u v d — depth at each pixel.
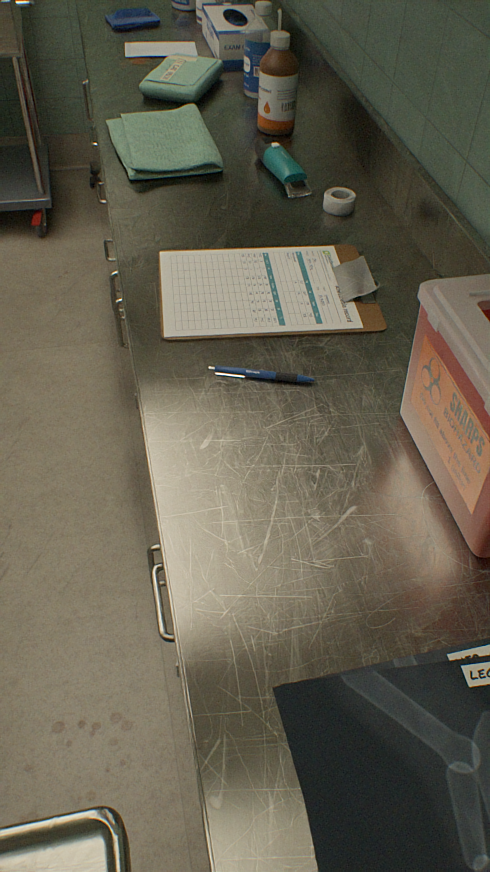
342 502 0.784
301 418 0.875
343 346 0.976
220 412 0.878
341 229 1.193
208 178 1.306
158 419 0.866
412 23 1.121
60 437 2.081
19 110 3.052
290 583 0.710
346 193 1.234
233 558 0.729
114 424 2.125
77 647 1.624
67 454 2.035
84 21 1.903
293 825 0.558
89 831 0.566
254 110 1.528
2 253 2.752
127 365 2.314
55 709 1.524
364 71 1.333
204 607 0.688
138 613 1.689
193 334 0.977
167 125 1.413
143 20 1.889
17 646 1.622
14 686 1.557
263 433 0.855
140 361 0.941
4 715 1.512
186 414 0.874
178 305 1.023
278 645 0.663
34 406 2.168
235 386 0.912
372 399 0.903
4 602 1.699
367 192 1.287
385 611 0.691
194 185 1.285
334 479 0.807
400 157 1.180
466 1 0.961
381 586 0.711
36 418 2.132
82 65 2.979
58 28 2.866
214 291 1.050
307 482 0.803
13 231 2.866
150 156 1.312
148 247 1.136
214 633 0.670
